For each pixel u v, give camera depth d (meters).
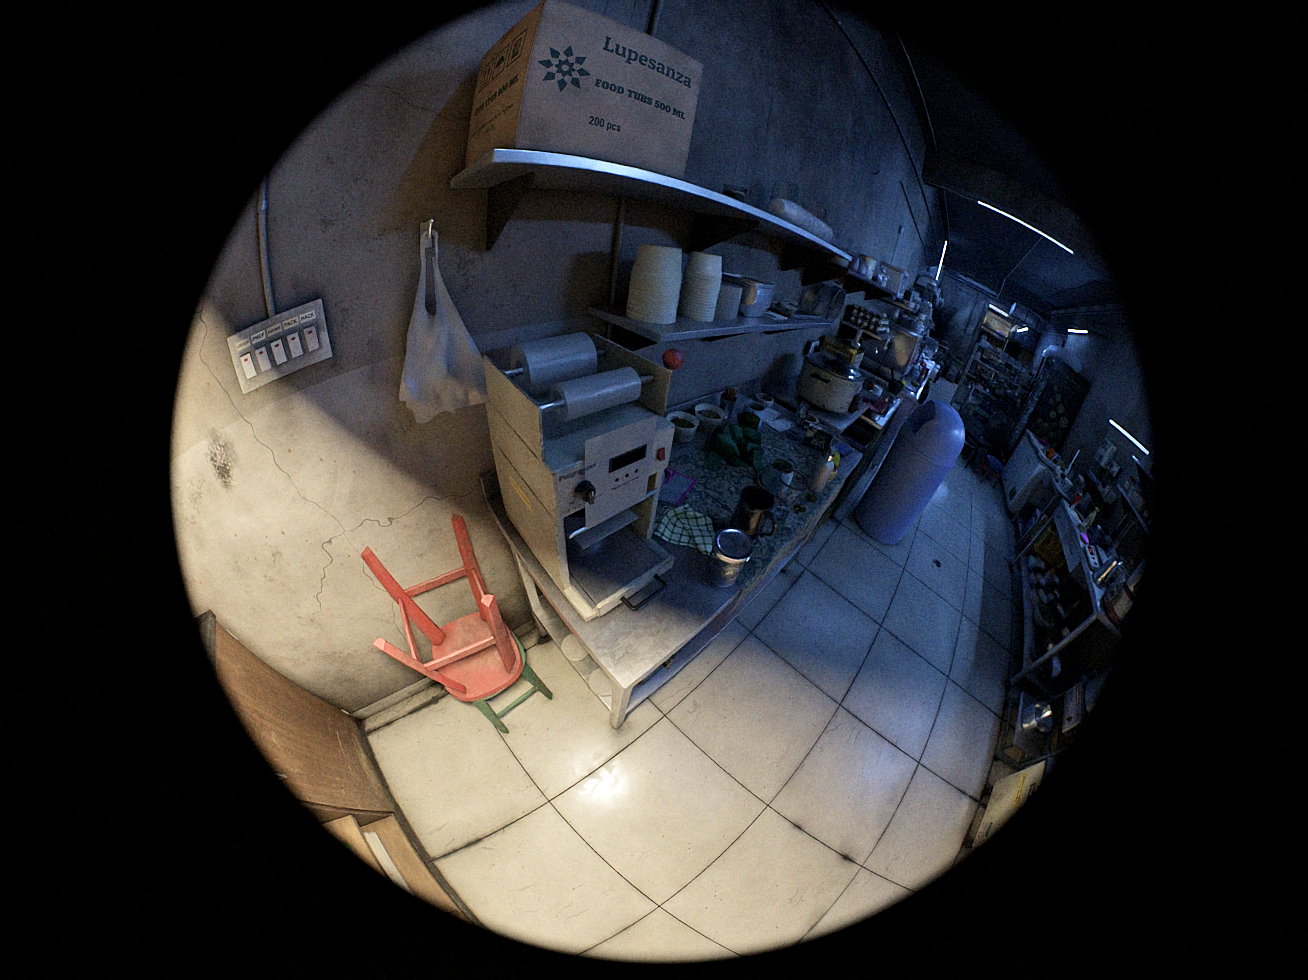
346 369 0.447
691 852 0.712
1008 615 1.610
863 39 0.566
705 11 0.339
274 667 0.451
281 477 0.406
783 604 1.692
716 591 0.746
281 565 0.448
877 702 1.229
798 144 0.870
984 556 2.125
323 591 0.566
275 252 0.228
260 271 0.221
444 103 0.280
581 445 0.520
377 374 0.503
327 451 0.479
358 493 0.573
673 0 0.287
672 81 0.319
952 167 1.651
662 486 0.995
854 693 1.279
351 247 0.340
